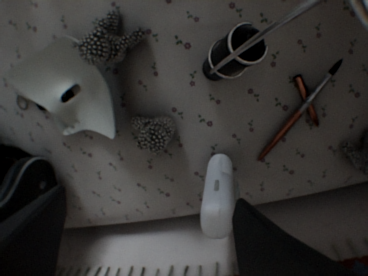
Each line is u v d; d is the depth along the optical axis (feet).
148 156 1.020
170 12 0.699
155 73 0.819
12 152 1.011
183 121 0.925
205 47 0.760
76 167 1.070
